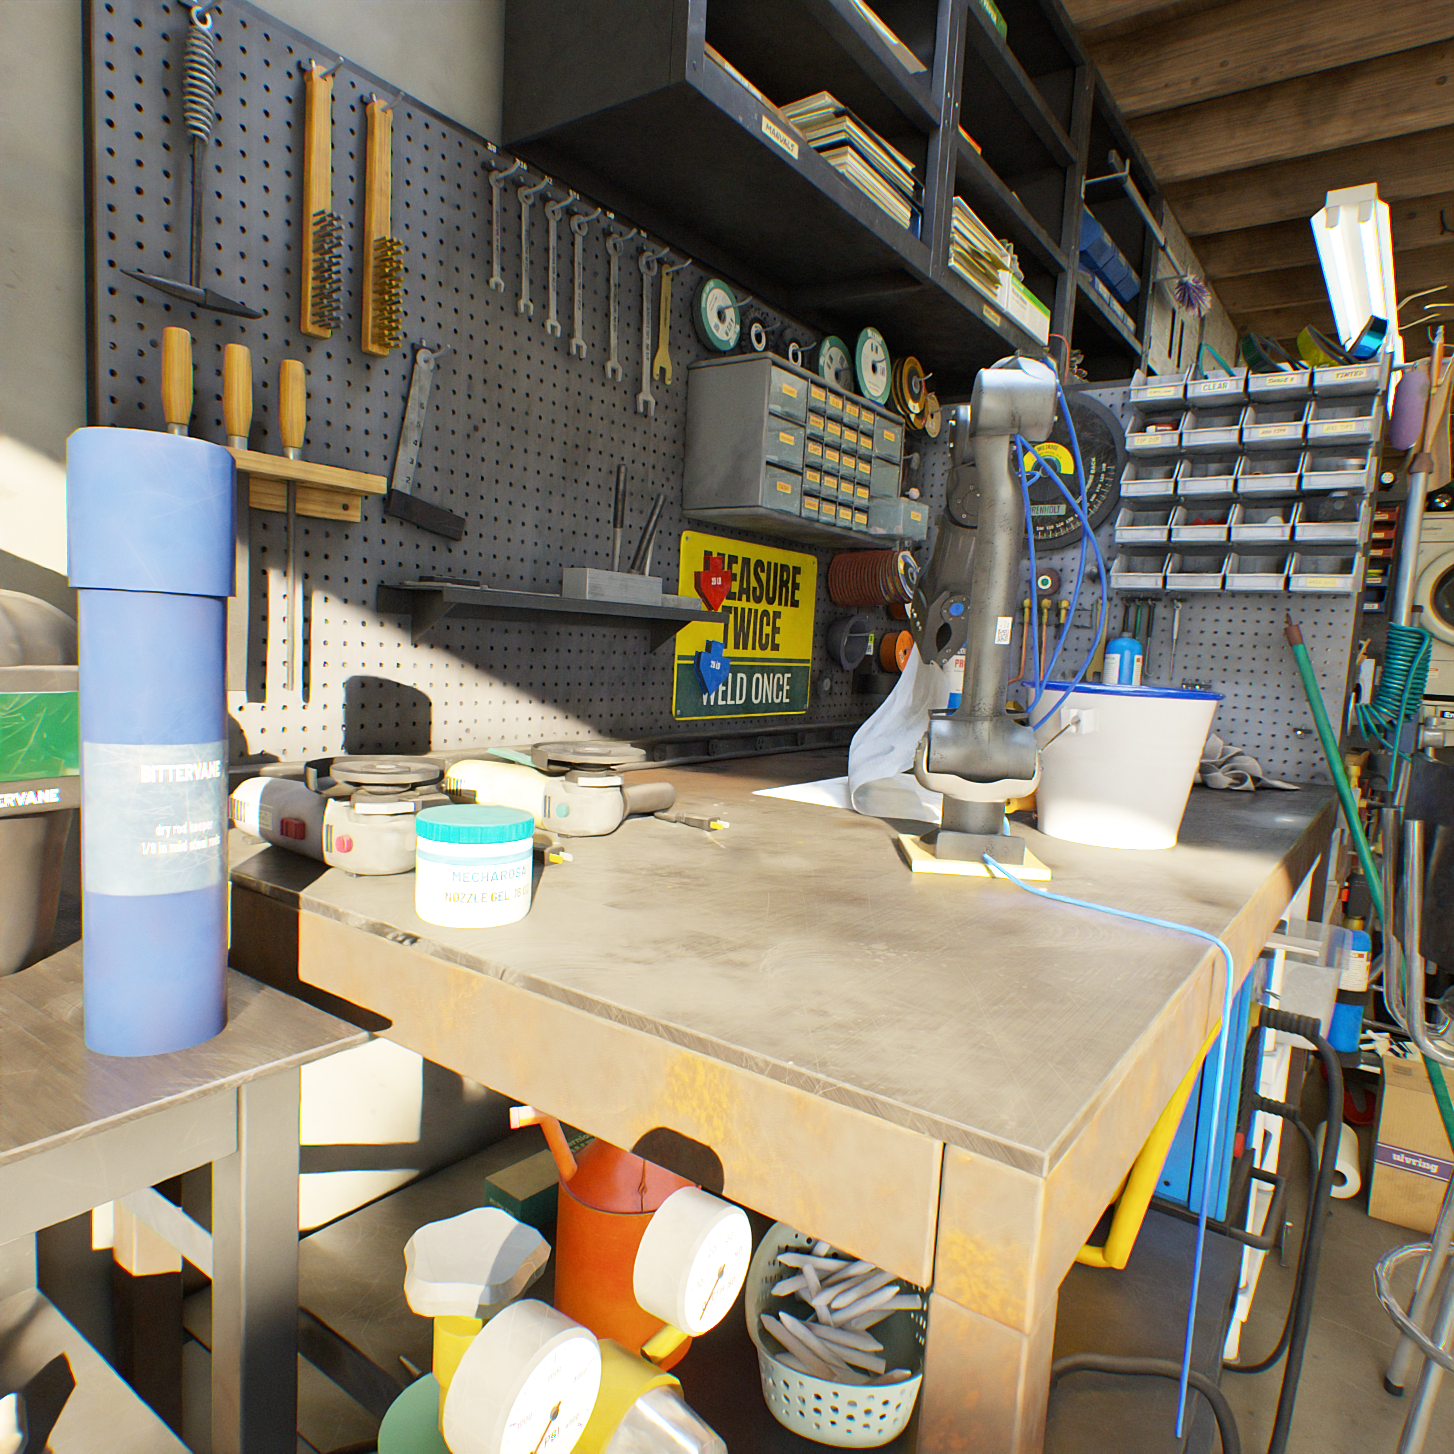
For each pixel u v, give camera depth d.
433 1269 0.426
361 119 1.123
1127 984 0.670
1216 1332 1.147
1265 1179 1.532
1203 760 1.827
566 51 1.208
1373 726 1.865
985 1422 0.460
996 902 0.872
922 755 1.013
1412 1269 1.940
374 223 1.125
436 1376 0.439
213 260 1.008
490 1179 1.277
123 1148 0.557
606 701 1.565
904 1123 0.474
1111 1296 1.189
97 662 0.565
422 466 1.239
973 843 0.980
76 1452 0.751
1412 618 3.314
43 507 0.926
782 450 1.693
